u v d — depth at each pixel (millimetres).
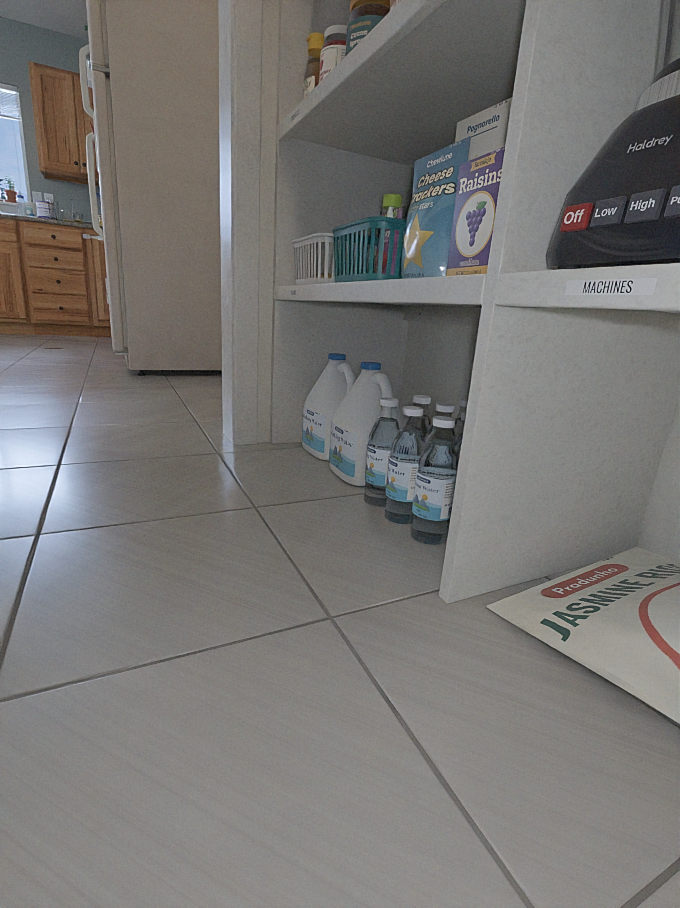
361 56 668
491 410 517
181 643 485
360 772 361
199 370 2447
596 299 372
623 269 351
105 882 280
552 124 441
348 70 706
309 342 1180
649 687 418
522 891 292
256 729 391
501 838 320
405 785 353
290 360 1172
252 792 340
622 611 496
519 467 568
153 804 326
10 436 1126
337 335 1209
